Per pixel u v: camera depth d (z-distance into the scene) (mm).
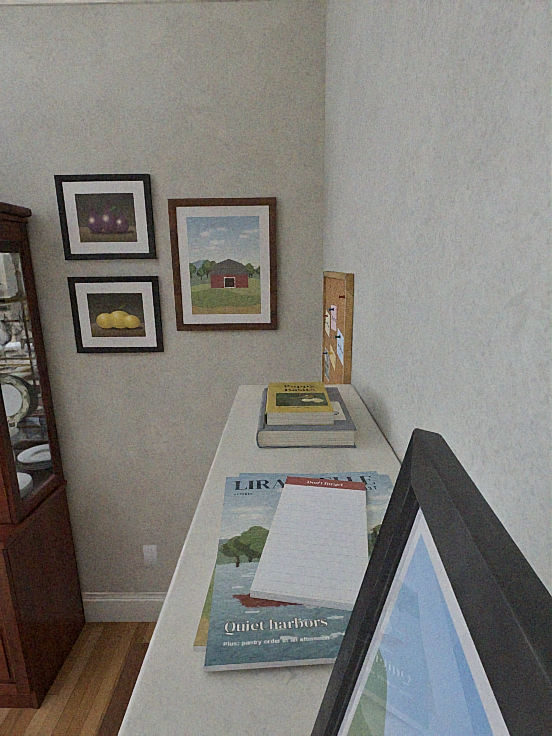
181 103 1617
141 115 1628
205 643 317
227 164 1668
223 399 1909
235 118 1628
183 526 2073
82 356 1866
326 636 316
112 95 1612
